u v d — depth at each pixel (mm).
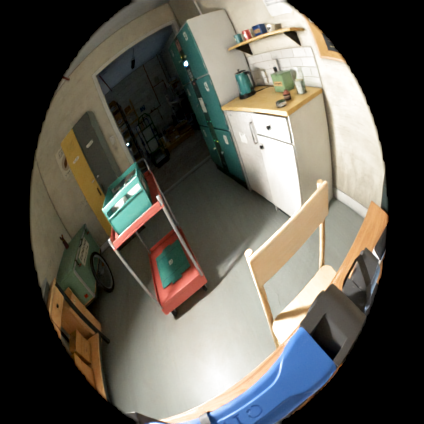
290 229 563
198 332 1379
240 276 1569
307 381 95
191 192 2959
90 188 2343
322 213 617
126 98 6458
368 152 899
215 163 3032
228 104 1748
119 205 1225
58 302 1085
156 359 1329
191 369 1171
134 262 2439
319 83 1088
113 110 4292
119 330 1708
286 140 1167
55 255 2033
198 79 1898
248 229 1887
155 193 1359
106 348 1575
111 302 2085
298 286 1239
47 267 1672
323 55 859
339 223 1350
